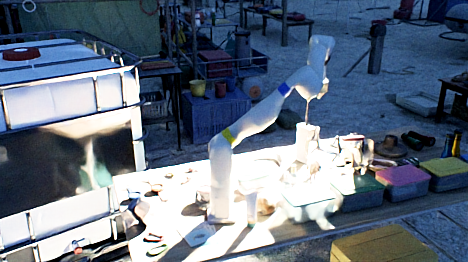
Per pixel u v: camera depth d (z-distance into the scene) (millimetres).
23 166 2238
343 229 1837
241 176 2071
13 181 2235
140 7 4308
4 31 8104
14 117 2176
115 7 4233
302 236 1734
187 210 1902
